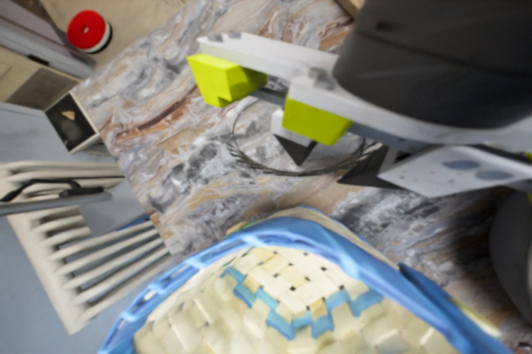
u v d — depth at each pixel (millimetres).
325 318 133
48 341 428
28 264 482
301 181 163
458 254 137
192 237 192
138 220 407
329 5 155
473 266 135
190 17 187
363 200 152
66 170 617
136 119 207
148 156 204
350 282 141
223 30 179
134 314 71
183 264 62
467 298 136
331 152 157
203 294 136
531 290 82
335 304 136
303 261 161
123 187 359
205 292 138
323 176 159
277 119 67
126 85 209
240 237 51
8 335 393
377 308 114
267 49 56
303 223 56
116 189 363
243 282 166
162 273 752
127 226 417
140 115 205
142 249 594
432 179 53
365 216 151
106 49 1306
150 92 201
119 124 213
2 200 243
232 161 179
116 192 363
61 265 447
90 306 445
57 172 544
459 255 136
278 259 167
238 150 175
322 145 158
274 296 165
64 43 1283
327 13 155
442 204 138
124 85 210
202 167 187
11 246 479
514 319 129
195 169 190
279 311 157
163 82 197
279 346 131
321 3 156
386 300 113
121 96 211
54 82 1263
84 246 478
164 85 197
